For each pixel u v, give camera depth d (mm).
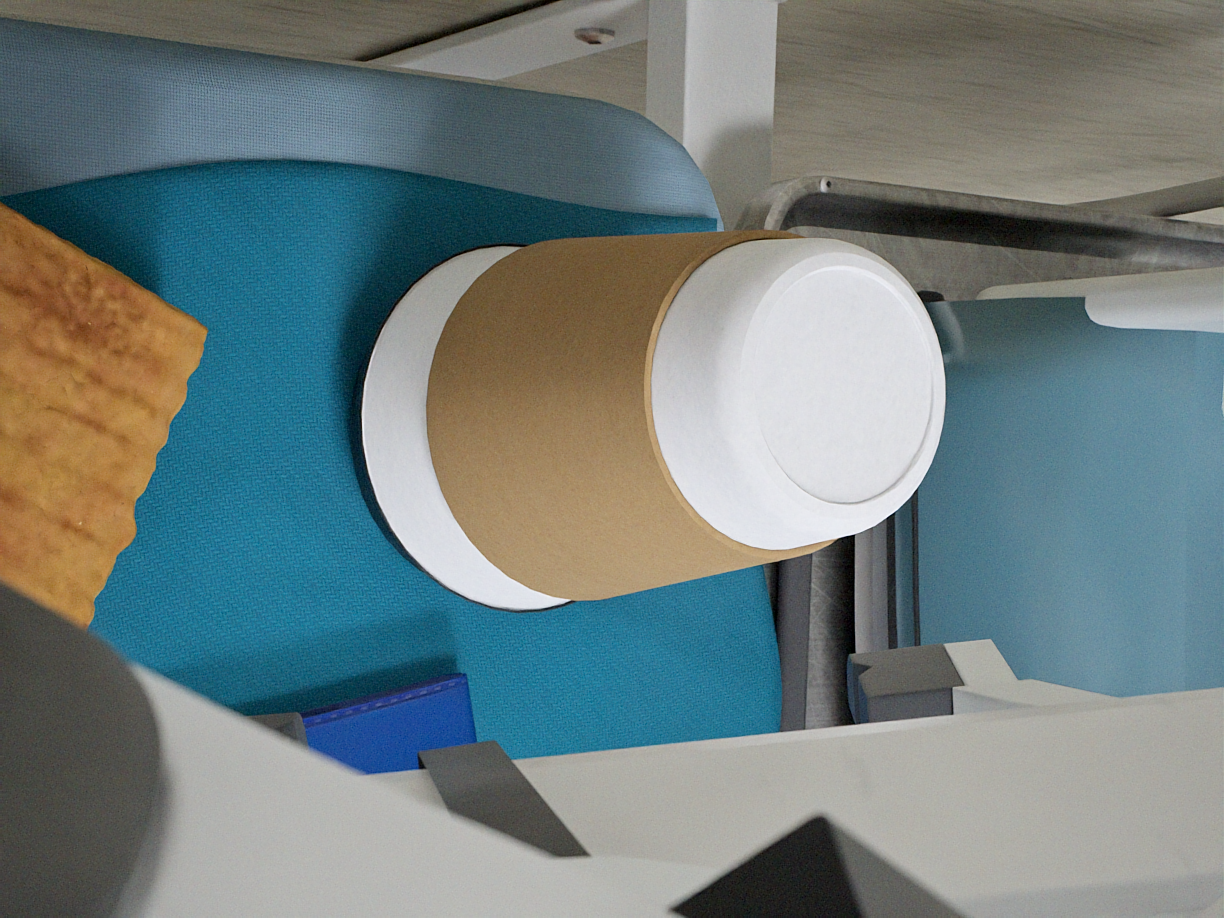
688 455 324
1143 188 798
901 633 471
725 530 334
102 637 379
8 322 331
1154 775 156
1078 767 159
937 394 334
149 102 369
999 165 751
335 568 401
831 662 485
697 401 319
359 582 405
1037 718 169
